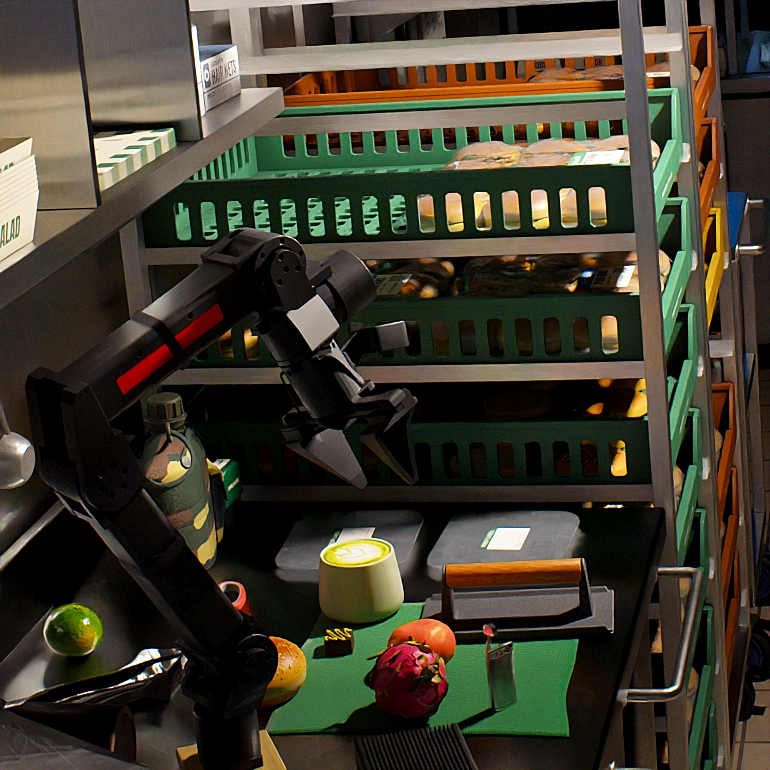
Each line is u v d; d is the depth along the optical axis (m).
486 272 2.760
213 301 1.751
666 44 2.851
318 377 1.818
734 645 3.386
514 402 2.777
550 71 3.403
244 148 2.983
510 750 1.808
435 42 3.015
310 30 3.552
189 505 2.268
